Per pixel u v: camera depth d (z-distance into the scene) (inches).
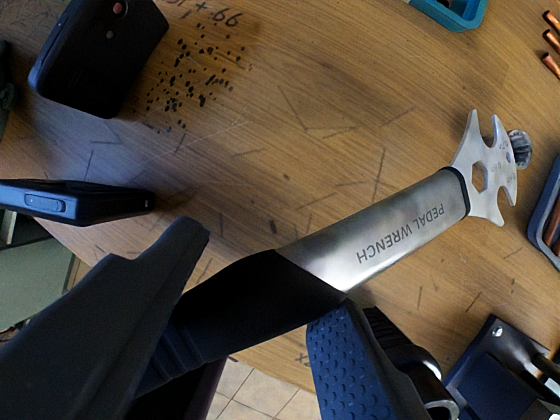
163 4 7.30
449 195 3.38
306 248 2.83
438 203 3.31
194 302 2.42
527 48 6.95
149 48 7.10
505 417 5.28
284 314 2.54
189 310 2.36
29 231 31.14
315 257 2.78
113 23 5.22
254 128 7.62
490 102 7.26
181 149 7.74
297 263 2.73
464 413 7.69
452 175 3.48
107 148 7.81
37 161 7.94
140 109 7.66
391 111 7.44
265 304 2.48
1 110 7.36
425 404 3.57
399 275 7.90
